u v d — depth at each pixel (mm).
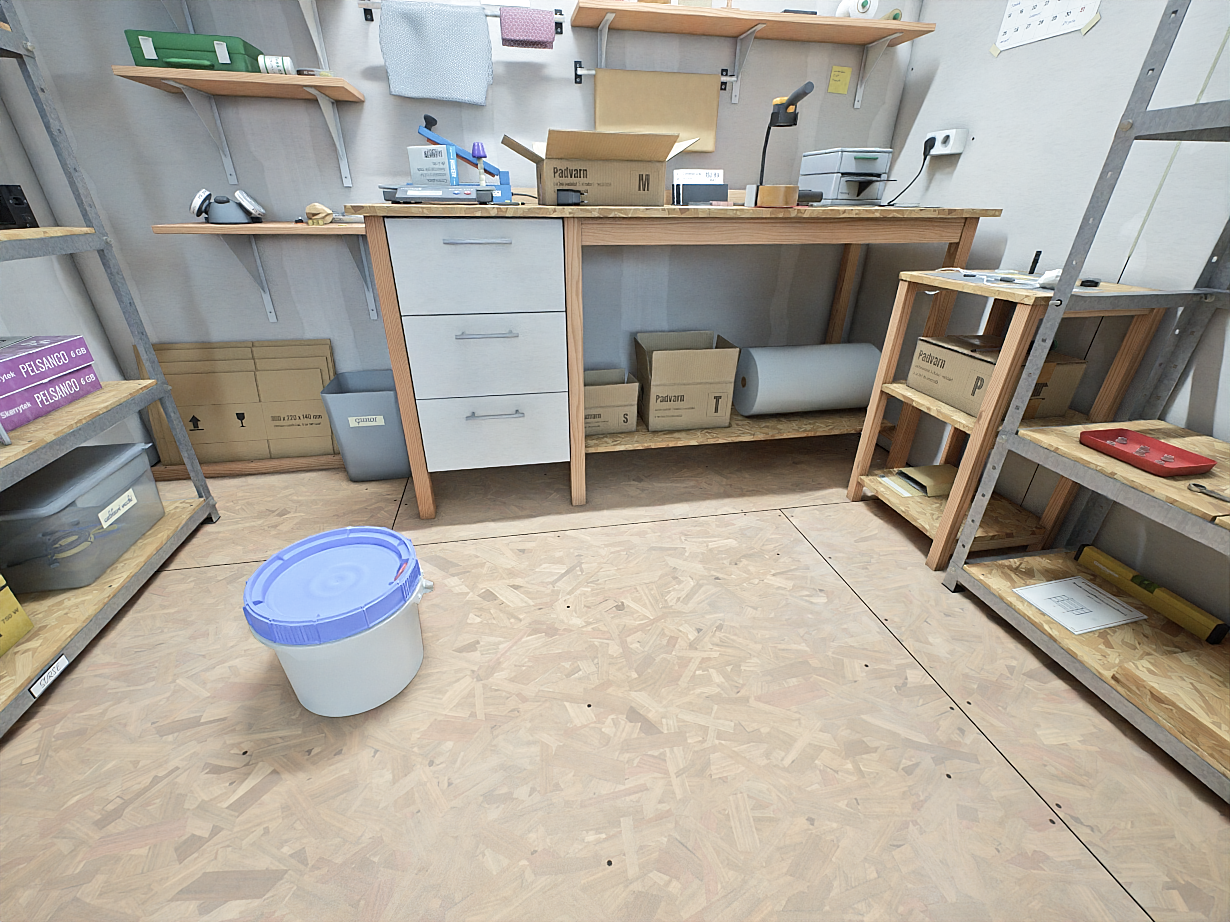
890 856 828
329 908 762
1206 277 1122
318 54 1554
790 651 1199
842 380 1910
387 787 916
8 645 1067
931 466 1748
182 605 1318
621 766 953
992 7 1573
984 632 1259
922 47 1832
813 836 852
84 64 1502
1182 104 1163
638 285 2068
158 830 854
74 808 884
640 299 2095
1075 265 1049
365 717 1038
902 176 1964
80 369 1299
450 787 917
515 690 1097
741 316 2207
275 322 1886
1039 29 1444
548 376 1534
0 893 779
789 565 1481
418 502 1644
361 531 1155
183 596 1347
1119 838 857
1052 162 1436
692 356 1748
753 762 962
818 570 1462
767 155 1944
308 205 1748
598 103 1698
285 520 1664
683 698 1083
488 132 1750
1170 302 1131
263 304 1853
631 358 2199
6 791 910
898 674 1144
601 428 1823
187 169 1648
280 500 1773
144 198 1660
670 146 1387
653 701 1076
